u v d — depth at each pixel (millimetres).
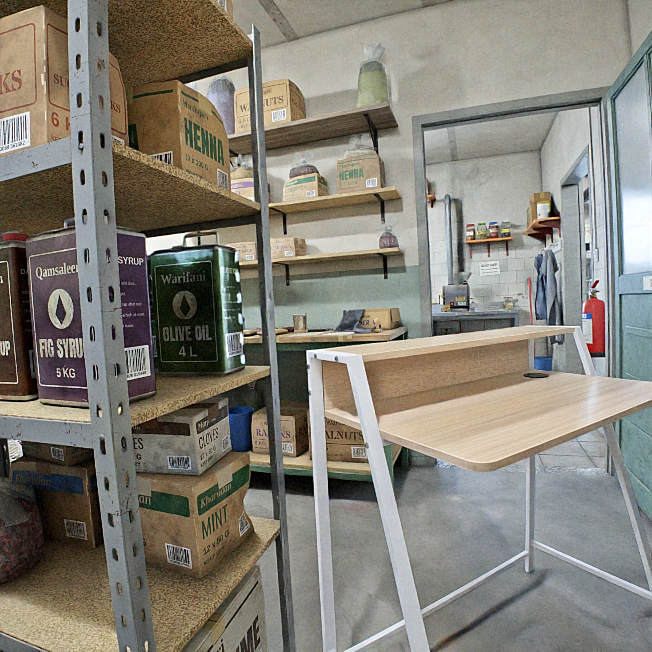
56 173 615
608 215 2229
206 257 861
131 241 650
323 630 1080
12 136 607
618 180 2090
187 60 961
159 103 781
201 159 835
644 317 1868
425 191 2571
